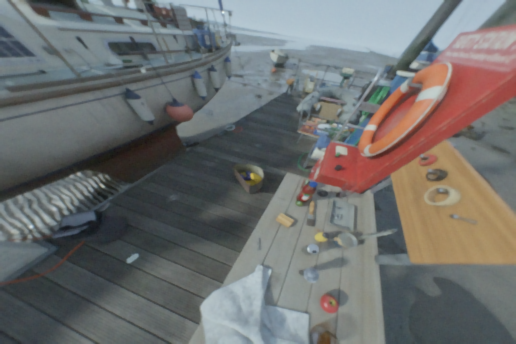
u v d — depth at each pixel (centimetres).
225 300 56.3
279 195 98.3
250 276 63.7
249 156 246.7
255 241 75.3
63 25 133.8
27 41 121.1
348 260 73.4
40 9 126.3
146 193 175.1
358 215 93.4
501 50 52.3
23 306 101.2
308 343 51.0
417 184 62.7
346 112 294.6
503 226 34.0
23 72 119.2
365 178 103.4
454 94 63.2
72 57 142.8
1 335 91.7
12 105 103.2
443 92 63.3
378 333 50.0
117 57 170.8
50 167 144.6
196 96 258.2
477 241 36.9
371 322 54.0
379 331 50.4
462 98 58.3
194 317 105.9
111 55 151.6
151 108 189.8
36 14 126.5
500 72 48.9
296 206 93.5
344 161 135.9
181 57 224.4
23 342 90.7
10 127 106.9
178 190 183.0
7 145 110.5
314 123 265.2
